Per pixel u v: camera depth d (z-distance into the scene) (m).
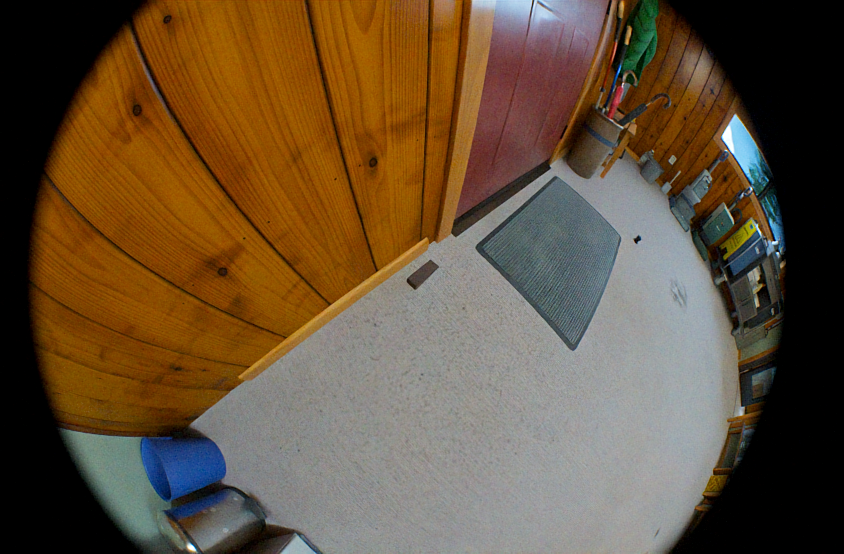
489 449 0.479
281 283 0.404
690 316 0.551
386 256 0.630
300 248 0.377
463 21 0.169
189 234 0.190
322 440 0.499
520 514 0.351
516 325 0.639
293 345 0.606
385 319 0.661
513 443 0.479
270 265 0.350
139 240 0.124
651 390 0.452
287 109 0.181
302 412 0.534
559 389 0.537
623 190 0.996
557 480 0.390
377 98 0.243
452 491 0.424
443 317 0.659
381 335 0.640
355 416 0.536
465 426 0.517
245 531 0.215
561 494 0.358
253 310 0.393
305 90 0.175
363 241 0.501
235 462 0.421
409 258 0.713
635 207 0.926
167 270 0.184
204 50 0.057
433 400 0.555
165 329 0.223
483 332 0.635
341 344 0.628
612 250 0.752
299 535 0.306
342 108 0.227
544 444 0.462
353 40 0.149
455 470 0.457
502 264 0.725
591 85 0.555
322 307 0.594
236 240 0.261
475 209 0.798
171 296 0.210
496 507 0.380
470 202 0.731
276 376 0.579
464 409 0.539
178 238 0.178
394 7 0.125
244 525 0.232
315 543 0.305
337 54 0.157
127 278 0.123
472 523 0.359
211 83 0.093
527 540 0.282
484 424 0.515
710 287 0.605
